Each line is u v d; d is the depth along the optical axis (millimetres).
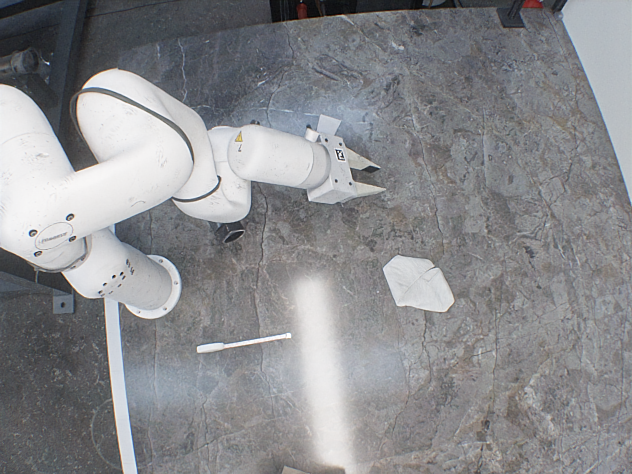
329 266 918
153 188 409
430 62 1037
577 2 991
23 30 2147
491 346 878
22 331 1747
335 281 911
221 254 924
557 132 995
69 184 341
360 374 867
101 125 400
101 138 401
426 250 926
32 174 329
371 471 820
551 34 1068
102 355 1730
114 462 1623
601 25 923
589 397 847
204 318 893
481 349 877
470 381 861
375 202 951
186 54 1044
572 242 930
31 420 1653
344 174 744
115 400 853
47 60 2086
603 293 902
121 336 882
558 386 855
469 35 1059
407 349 878
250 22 2115
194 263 920
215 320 892
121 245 651
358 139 986
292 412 849
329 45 1047
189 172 442
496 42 1056
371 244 929
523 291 904
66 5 1949
